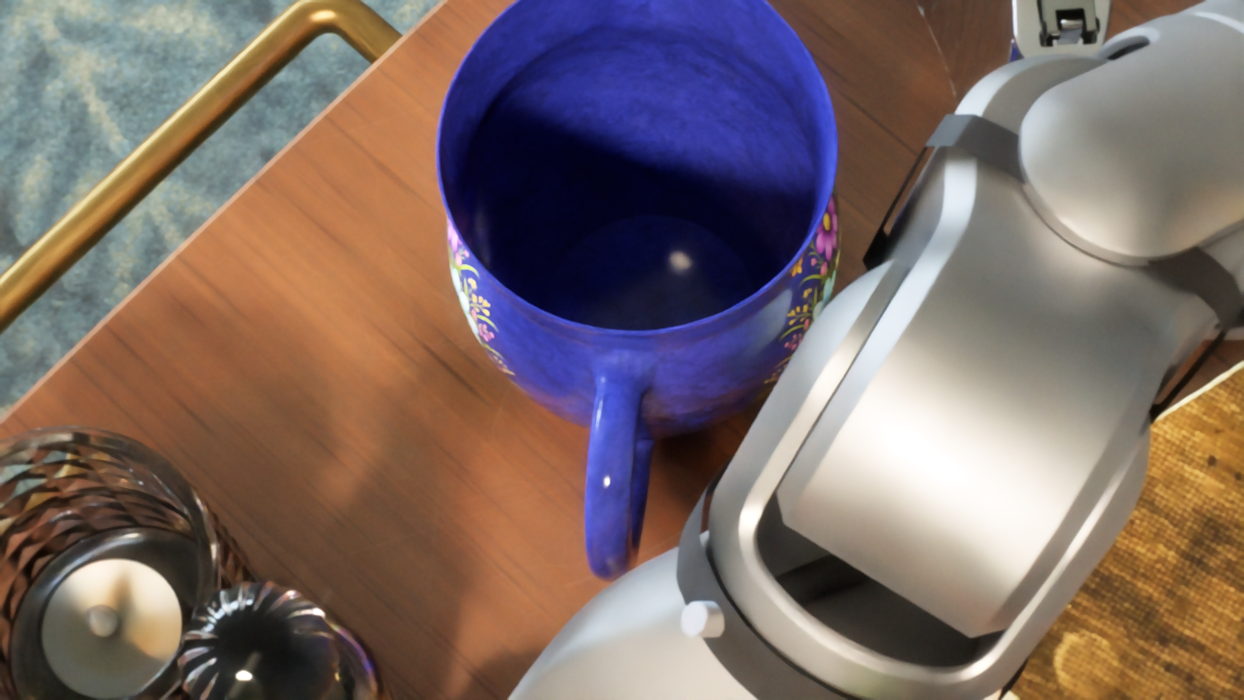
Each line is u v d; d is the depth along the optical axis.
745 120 0.651
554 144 0.662
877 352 0.370
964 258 0.378
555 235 0.682
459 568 0.660
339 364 0.681
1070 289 0.385
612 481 0.565
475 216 0.647
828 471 0.374
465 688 0.649
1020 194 0.396
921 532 0.373
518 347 0.593
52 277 0.751
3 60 1.721
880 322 0.373
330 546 0.663
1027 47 0.581
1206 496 0.558
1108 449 0.367
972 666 0.393
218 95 0.765
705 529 0.662
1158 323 0.388
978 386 0.367
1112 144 0.394
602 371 0.577
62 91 1.711
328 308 0.687
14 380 1.639
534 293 0.679
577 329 0.557
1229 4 0.429
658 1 0.605
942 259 0.377
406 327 0.684
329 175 0.700
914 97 0.703
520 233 0.672
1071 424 0.367
